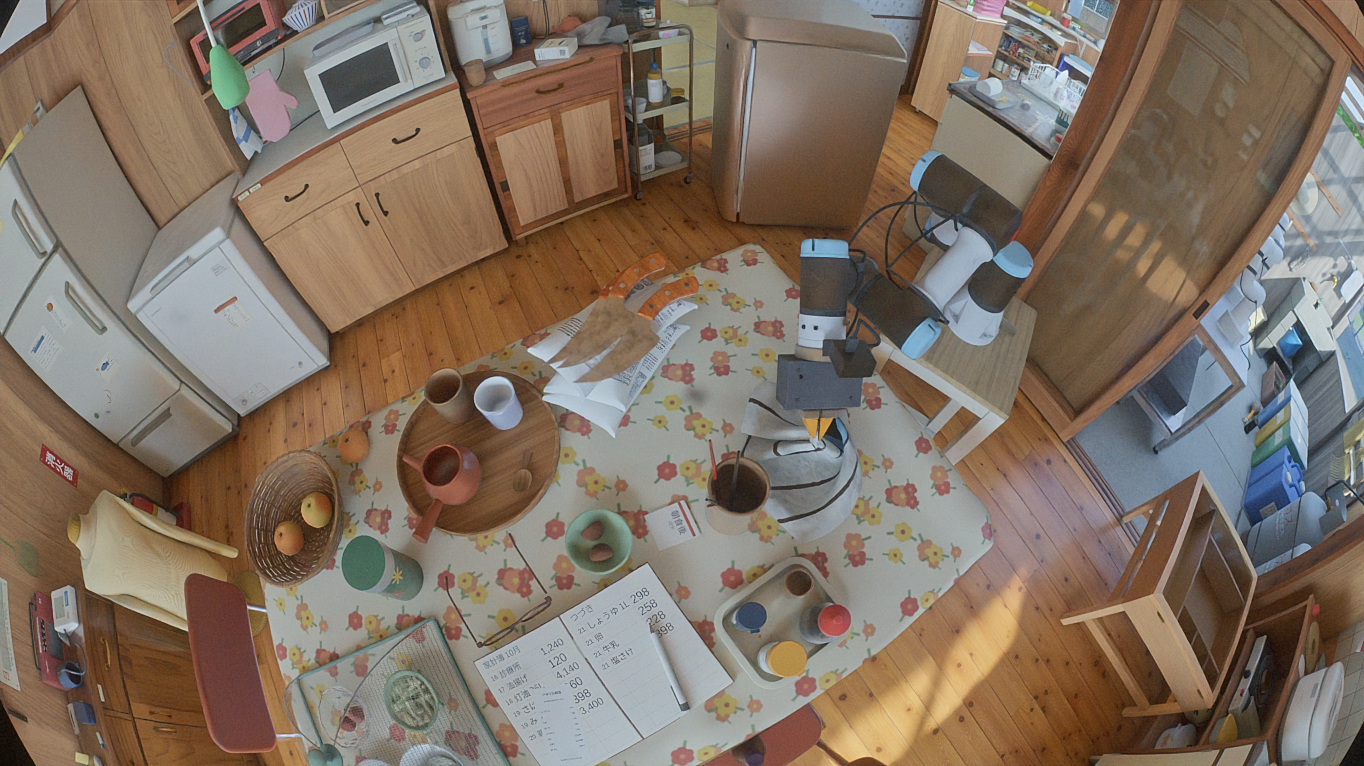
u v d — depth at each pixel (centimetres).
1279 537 77.7
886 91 147.2
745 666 55.7
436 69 123.6
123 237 81.2
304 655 51.8
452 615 59.5
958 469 145.5
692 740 50.4
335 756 32.0
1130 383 112.8
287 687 43.2
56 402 58.2
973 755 92.0
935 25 231.6
